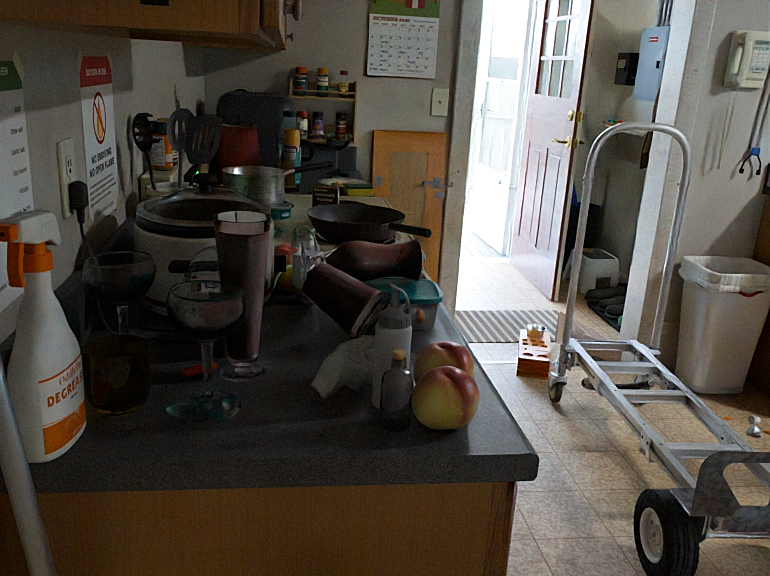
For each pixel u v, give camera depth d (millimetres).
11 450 698
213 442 840
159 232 1186
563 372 2972
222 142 2406
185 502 818
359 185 2445
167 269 1162
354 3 2805
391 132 2945
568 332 2917
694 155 3175
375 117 2949
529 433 2792
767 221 3260
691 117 3100
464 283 4685
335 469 828
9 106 848
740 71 3004
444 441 872
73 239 1114
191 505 820
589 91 4903
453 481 854
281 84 2863
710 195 3243
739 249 3345
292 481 826
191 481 810
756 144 3166
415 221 3046
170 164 1654
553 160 4385
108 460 792
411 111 2960
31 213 744
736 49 3021
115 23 657
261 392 972
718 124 3145
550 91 4520
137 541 826
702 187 3227
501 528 884
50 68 995
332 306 1123
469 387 874
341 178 2656
